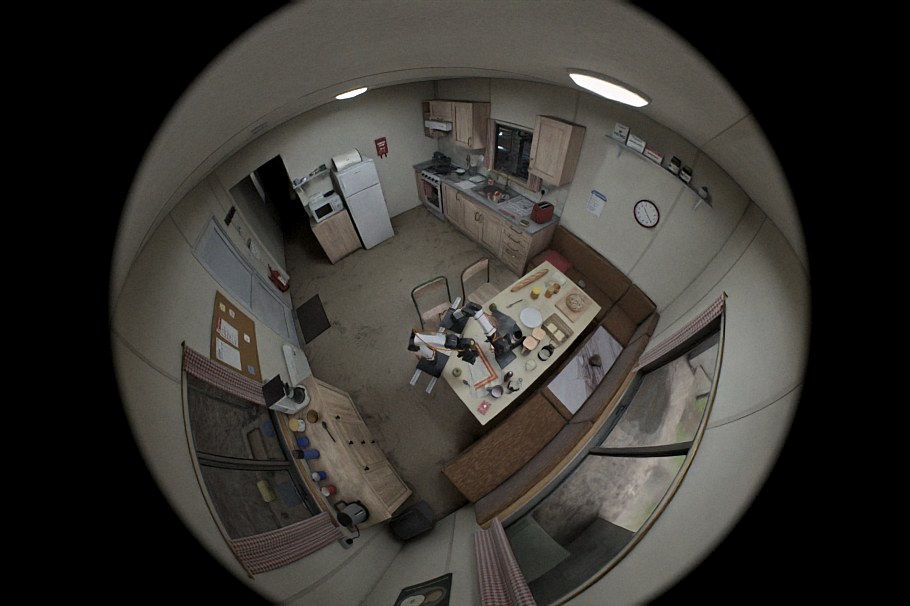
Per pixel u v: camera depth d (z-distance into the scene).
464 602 0.248
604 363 1.872
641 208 1.435
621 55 0.082
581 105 1.215
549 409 1.689
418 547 0.988
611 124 1.140
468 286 2.969
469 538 0.865
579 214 2.126
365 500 1.027
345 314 2.777
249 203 2.310
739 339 0.358
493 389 1.539
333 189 2.671
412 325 2.672
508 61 0.410
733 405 0.239
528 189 2.454
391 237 3.584
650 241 1.538
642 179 1.261
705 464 0.210
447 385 2.276
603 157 1.453
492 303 1.845
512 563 0.404
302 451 1.020
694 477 0.216
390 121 2.445
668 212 1.209
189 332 0.597
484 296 2.326
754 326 0.269
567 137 1.387
